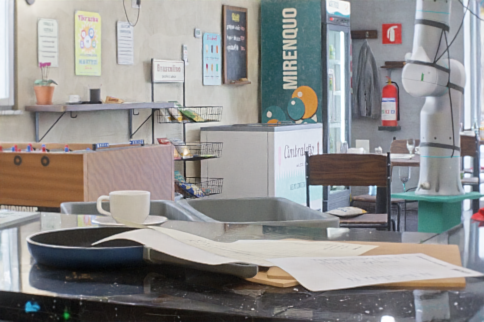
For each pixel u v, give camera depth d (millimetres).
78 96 6325
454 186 3183
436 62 3096
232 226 1614
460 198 3133
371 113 10118
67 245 1364
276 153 7919
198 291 1081
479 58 9986
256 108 9246
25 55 6191
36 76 6299
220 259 1127
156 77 7538
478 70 9998
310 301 1024
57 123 6515
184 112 7492
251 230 1565
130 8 7278
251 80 9139
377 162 5399
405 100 10059
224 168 8082
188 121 7576
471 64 9965
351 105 10302
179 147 7698
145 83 7494
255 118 9231
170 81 7727
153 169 4704
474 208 8634
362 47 10106
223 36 8573
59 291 1078
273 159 7900
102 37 6962
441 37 3097
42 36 6324
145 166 4640
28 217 1707
